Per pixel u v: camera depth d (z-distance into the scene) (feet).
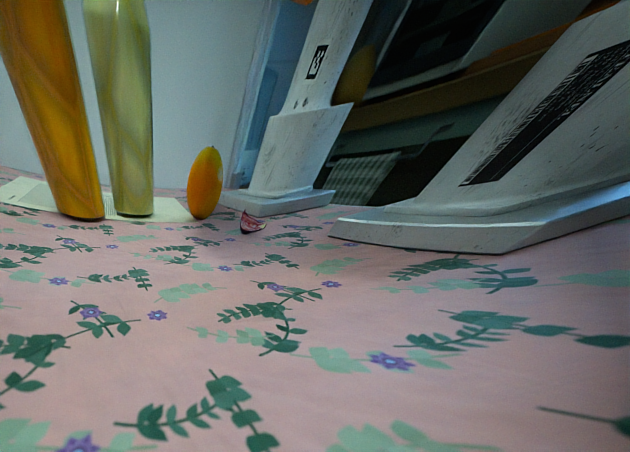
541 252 0.764
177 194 2.009
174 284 0.713
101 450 0.289
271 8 1.829
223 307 0.612
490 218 0.819
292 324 0.555
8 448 0.285
